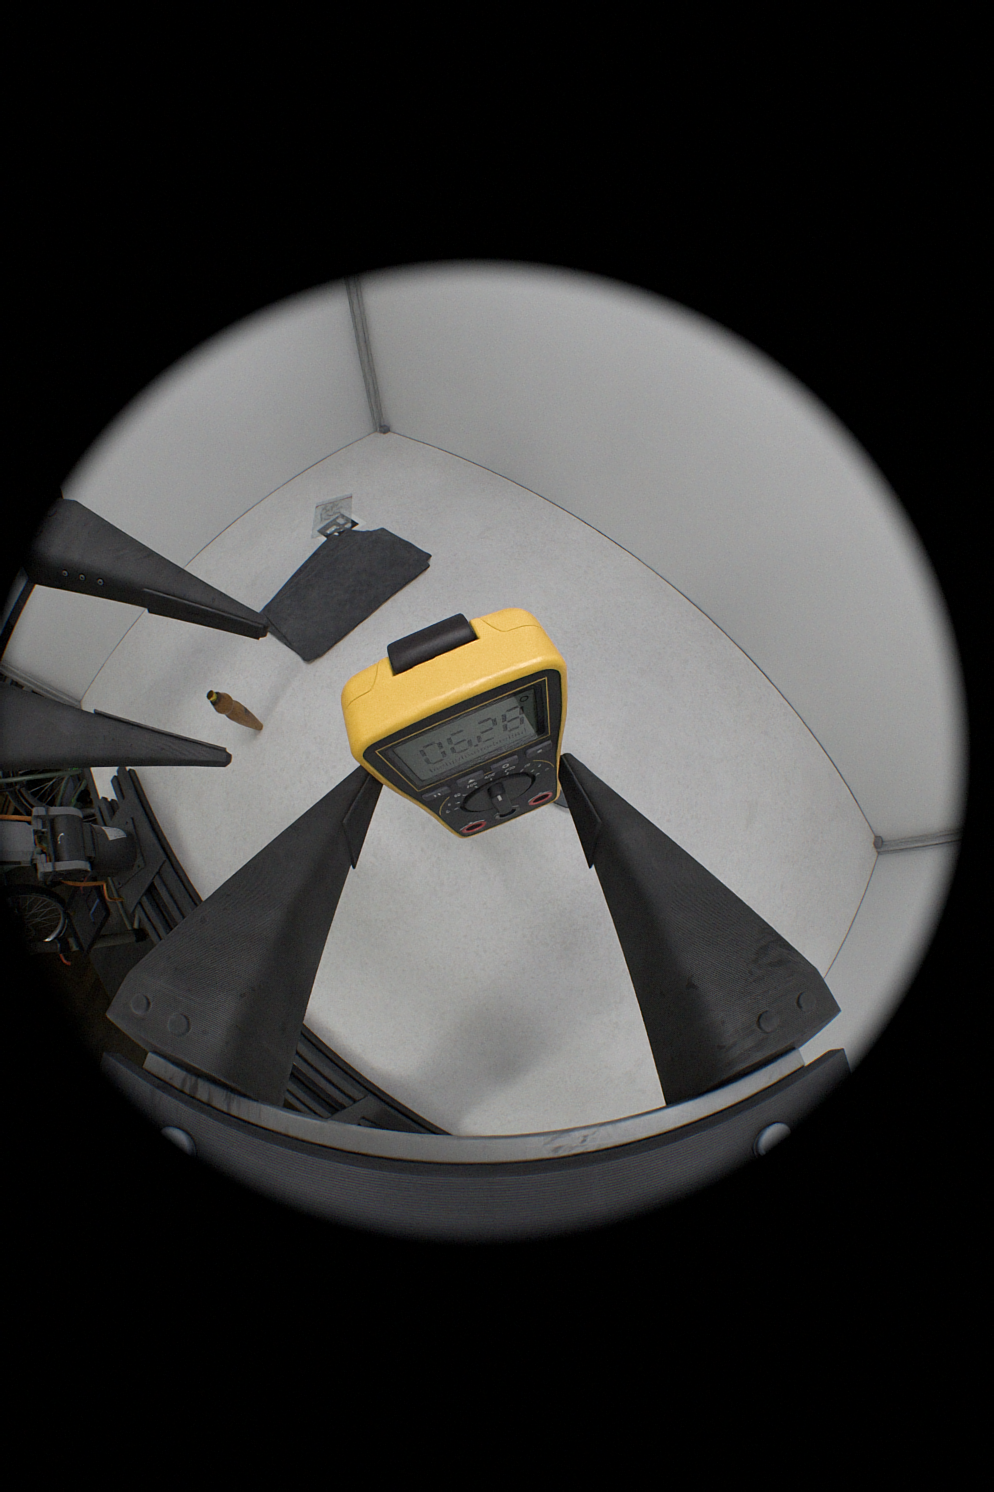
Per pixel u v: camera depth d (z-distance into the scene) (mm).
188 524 487
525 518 552
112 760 77
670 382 232
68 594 330
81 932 553
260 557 543
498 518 552
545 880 419
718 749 456
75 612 368
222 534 570
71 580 67
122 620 492
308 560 530
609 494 465
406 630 496
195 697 478
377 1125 288
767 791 440
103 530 69
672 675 482
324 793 443
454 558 528
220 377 274
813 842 419
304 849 87
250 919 61
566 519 554
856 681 324
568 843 429
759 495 279
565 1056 360
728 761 452
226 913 62
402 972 392
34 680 330
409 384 474
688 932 59
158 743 88
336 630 475
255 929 59
